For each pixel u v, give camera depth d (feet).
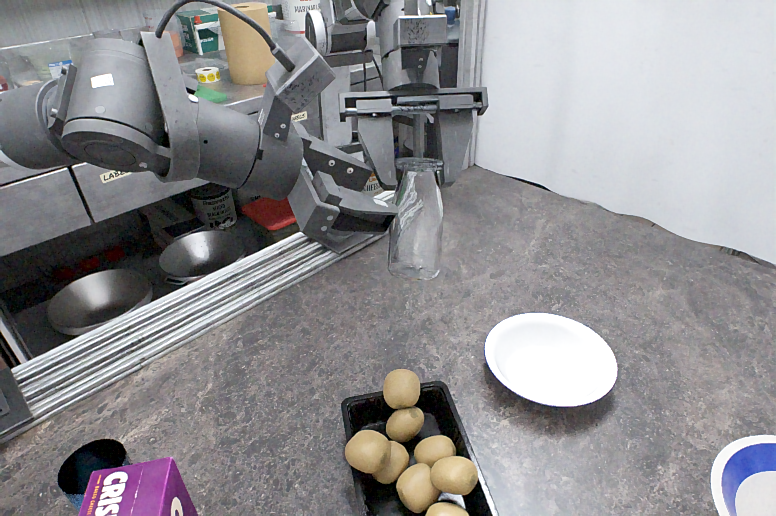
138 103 1.079
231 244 6.088
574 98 3.541
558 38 3.483
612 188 3.634
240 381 2.450
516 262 3.209
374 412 2.203
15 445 2.184
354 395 2.362
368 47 2.510
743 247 3.230
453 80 4.386
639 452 2.080
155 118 1.116
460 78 3.985
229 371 2.506
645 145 3.367
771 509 1.795
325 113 2.841
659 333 2.650
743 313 2.761
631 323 2.718
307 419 2.257
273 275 3.117
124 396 2.392
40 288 5.929
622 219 3.612
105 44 1.080
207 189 6.679
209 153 1.182
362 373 2.473
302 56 1.192
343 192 1.351
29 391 2.345
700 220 3.283
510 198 3.913
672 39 2.993
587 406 2.277
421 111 1.695
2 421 2.184
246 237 6.748
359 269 3.190
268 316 2.840
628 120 3.351
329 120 2.875
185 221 6.293
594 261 3.197
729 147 2.996
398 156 8.833
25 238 3.736
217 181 1.260
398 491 1.869
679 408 2.255
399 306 2.883
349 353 2.587
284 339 2.684
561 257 3.242
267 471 2.052
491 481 1.991
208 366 2.537
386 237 3.493
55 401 2.292
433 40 1.397
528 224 3.588
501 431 2.180
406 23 1.378
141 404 2.350
